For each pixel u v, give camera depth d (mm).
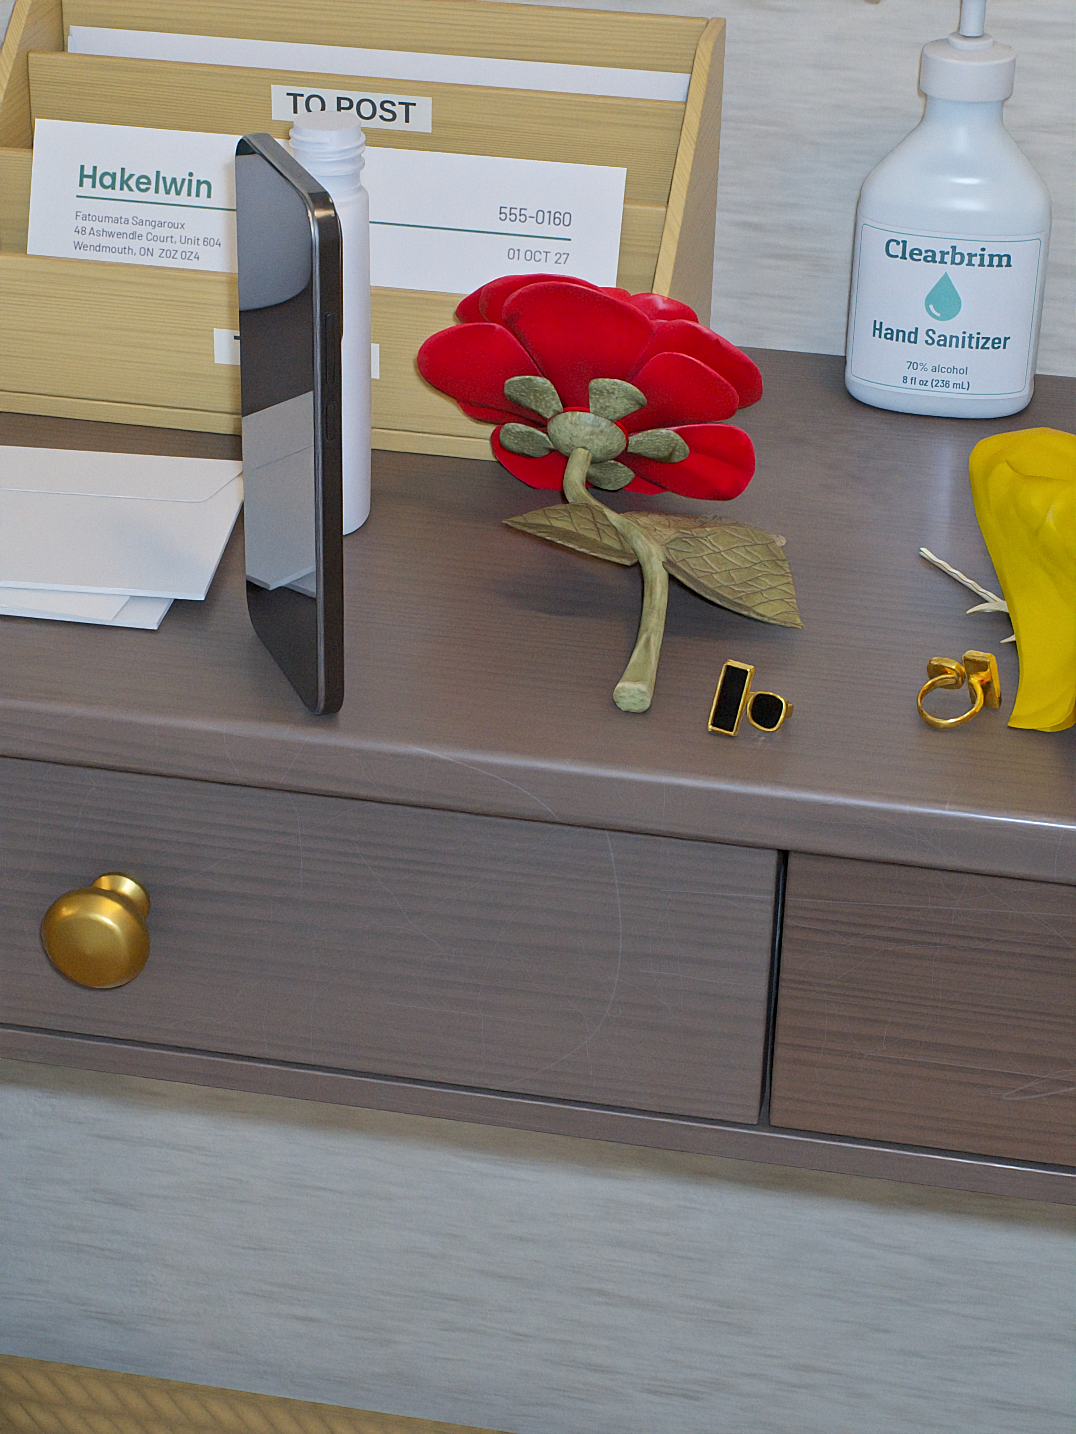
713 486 996
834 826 848
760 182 1133
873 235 1065
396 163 1044
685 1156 1356
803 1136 925
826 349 1160
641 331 931
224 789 906
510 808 866
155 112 1093
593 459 966
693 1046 916
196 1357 1473
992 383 1079
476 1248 1405
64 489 995
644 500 1019
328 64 1108
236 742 874
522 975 916
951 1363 1382
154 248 1064
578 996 916
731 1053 914
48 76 1095
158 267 1038
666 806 856
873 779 851
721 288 1156
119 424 1067
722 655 917
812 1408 1411
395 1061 941
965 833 840
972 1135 911
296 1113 1389
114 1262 1454
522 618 937
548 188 1036
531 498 1018
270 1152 1403
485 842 896
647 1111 935
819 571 972
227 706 881
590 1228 1386
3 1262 1468
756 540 940
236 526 993
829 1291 1376
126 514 981
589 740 867
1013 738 874
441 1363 1443
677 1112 929
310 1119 1389
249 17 1111
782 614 924
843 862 875
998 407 1084
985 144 1045
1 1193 1448
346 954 926
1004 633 935
